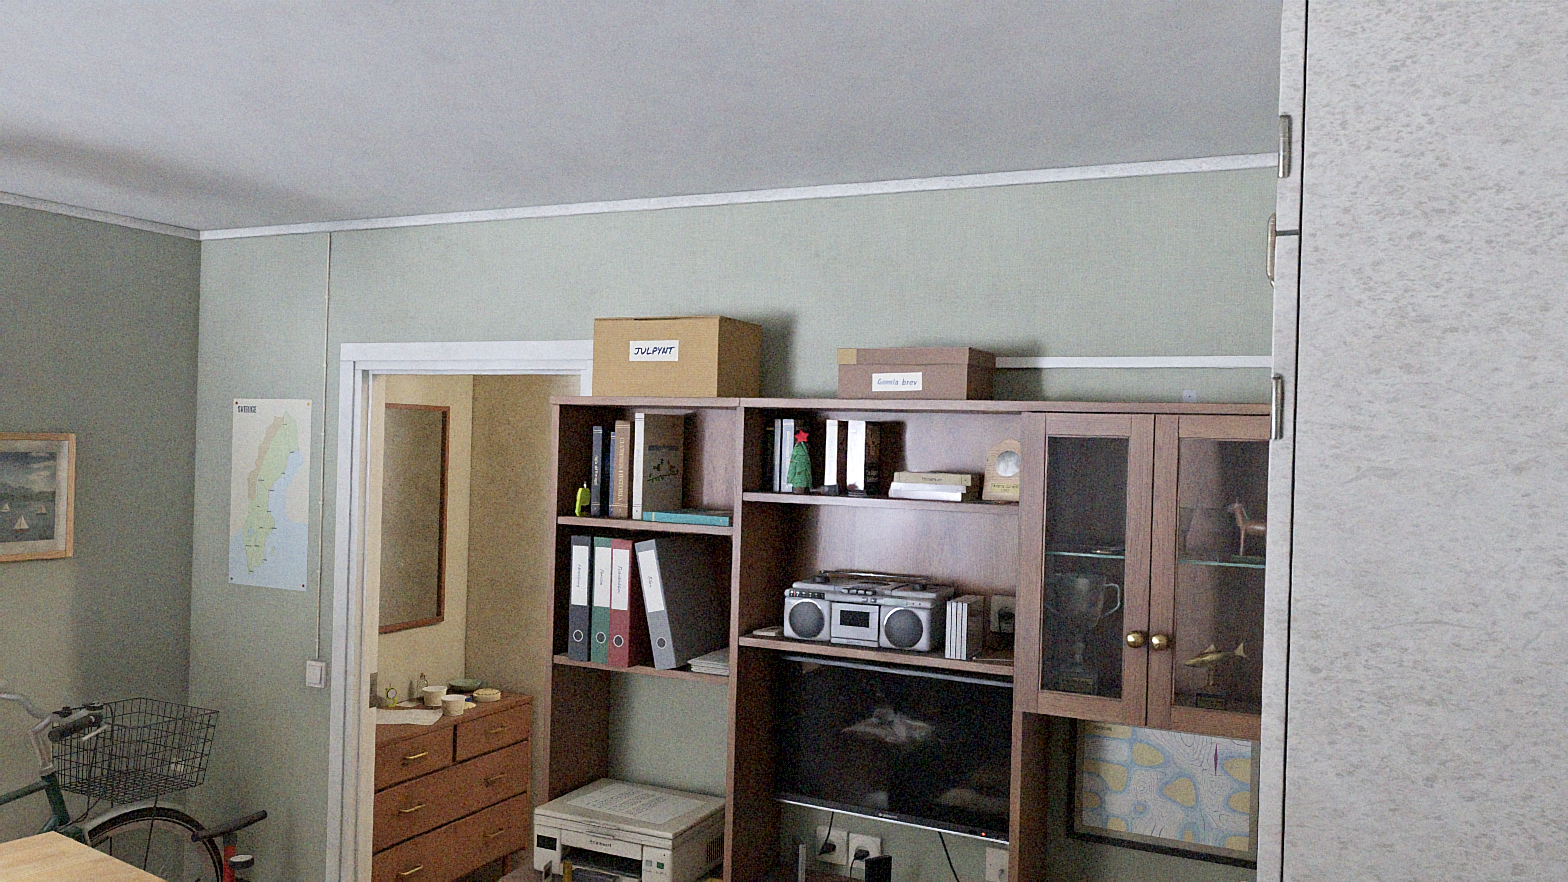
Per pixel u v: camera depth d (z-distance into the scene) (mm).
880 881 2779
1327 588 978
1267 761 998
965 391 2573
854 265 2967
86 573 3655
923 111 2307
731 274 3117
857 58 2000
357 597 3681
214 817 3932
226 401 3930
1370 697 964
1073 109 2264
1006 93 2174
